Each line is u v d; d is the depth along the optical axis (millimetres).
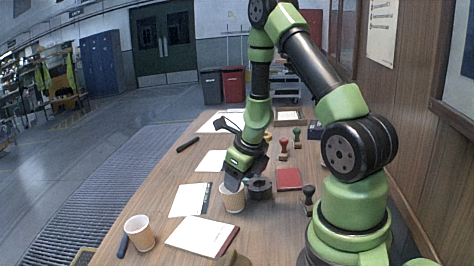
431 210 343
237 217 620
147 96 5208
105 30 4969
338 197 332
